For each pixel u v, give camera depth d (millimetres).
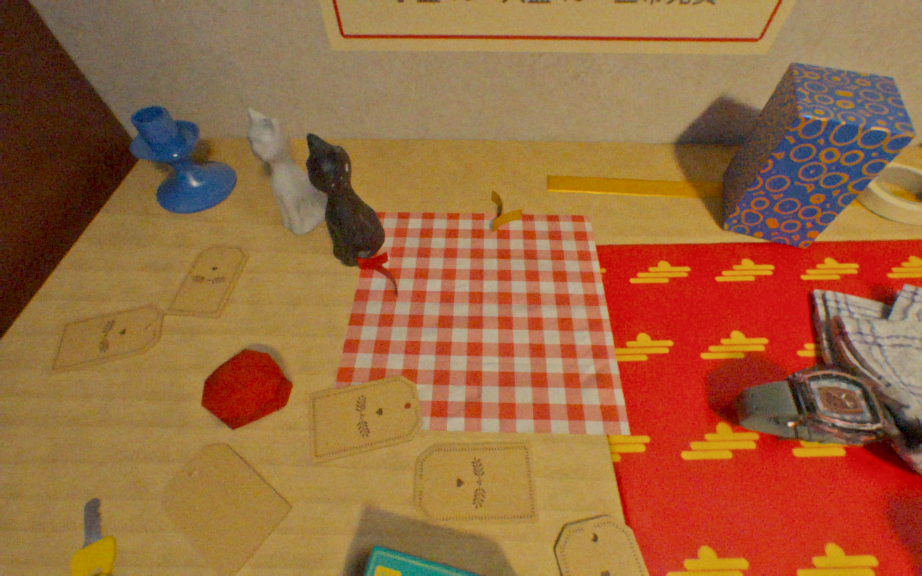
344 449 285
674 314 351
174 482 274
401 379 314
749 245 394
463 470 279
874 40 395
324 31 401
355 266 382
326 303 359
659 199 432
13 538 259
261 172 459
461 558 253
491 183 446
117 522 264
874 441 276
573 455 287
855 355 303
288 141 344
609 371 321
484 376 319
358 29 395
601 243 397
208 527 259
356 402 304
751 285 368
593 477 279
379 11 382
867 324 316
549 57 416
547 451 289
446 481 275
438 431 297
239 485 273
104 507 269
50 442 293
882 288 366
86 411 305
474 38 399
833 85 332
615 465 282
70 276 377
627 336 339
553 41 399
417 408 301
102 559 251
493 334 340
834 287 367
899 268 379
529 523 263
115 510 268
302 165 465
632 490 273
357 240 364
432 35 398
